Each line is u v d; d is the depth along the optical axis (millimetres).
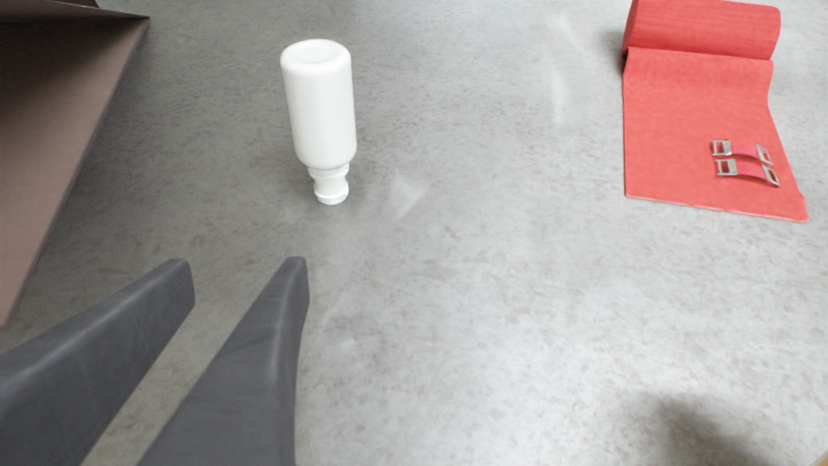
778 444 148
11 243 190
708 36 278
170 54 289
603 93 274
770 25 273
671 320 176
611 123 256
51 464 64
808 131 257
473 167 229
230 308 174
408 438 146
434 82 277
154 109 252
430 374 160
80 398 70
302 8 333
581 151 239
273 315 76
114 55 285
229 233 198
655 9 280
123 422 147
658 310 179
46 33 300
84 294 176
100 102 254
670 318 177
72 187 212
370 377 159
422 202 213
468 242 198
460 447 145
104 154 227
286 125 246
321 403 152
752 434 150
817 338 173
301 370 160
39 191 210
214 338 166
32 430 61
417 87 273
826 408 156
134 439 144
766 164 236
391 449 144
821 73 297
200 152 230
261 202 210
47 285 178
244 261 188
